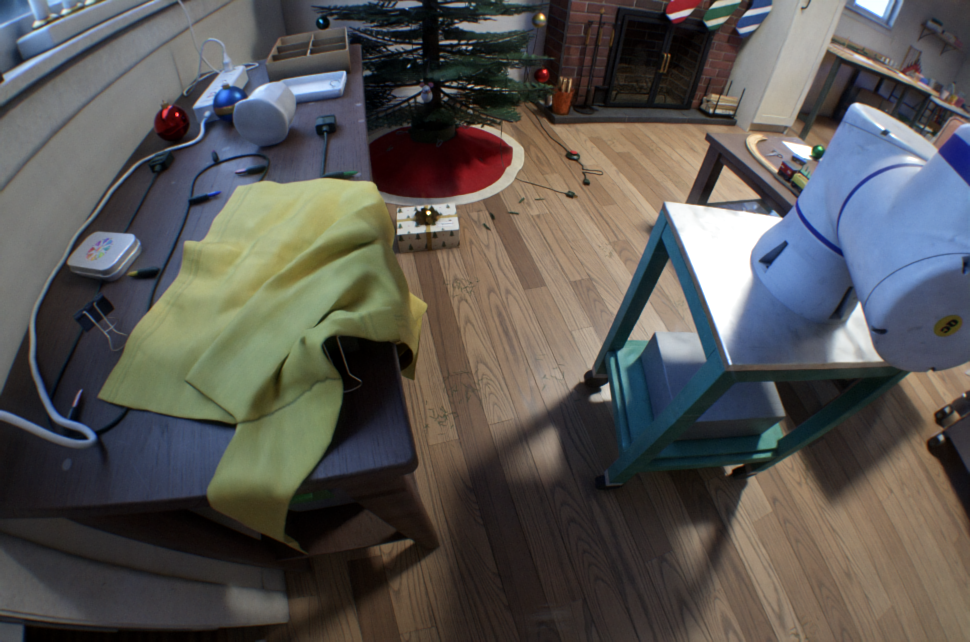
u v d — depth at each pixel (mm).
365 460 235
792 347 472
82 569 249
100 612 246
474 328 1246
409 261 1420
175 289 309
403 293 402
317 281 307
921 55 2856
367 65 1318
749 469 890
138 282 314
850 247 351
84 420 219
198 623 400
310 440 235
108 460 205
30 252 283
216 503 207
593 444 1019
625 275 1442
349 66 668
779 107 2413
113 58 416
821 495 909
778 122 2517
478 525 868
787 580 762
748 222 654
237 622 495
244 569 600
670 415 603
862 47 2656
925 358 279
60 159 332
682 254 597
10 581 159
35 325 266
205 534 422
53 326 269
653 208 1743
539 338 1236
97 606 246
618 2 1866
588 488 940
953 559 710
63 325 272
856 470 952
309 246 343
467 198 1684
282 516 226
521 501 913
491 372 1148
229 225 364
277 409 244
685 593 764
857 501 886
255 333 271
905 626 616
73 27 314
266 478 214
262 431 234
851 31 2529
